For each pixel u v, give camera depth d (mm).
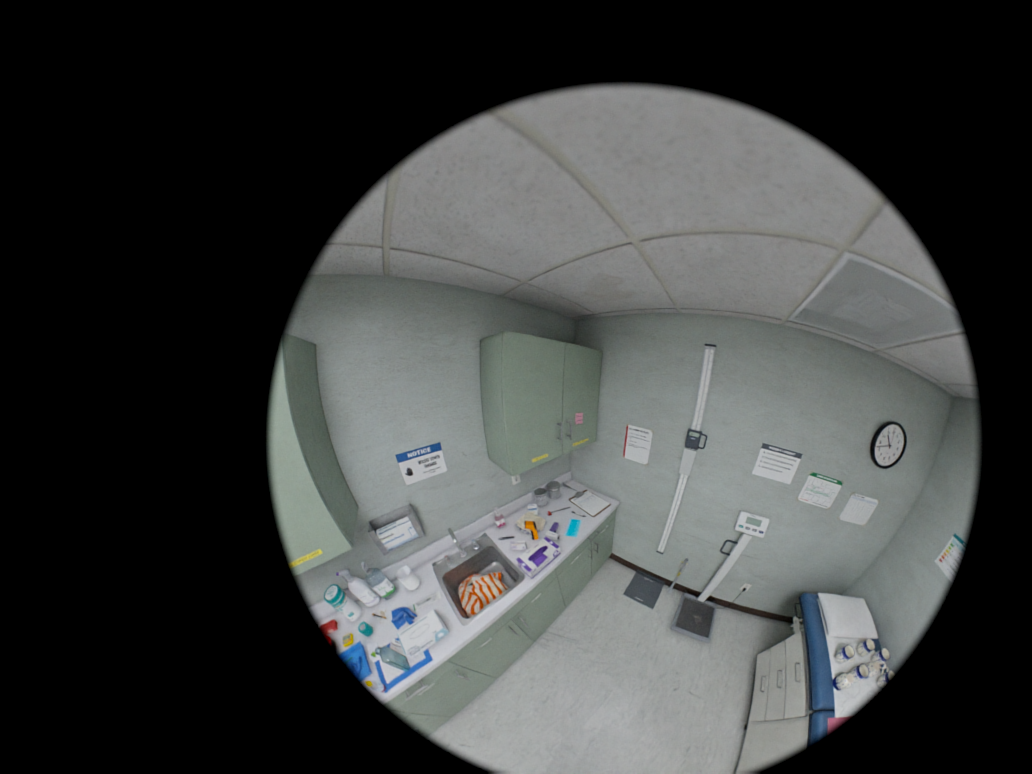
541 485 1510
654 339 1116
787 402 825
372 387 371
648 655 935
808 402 759
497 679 546
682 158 111
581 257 503
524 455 928
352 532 232
